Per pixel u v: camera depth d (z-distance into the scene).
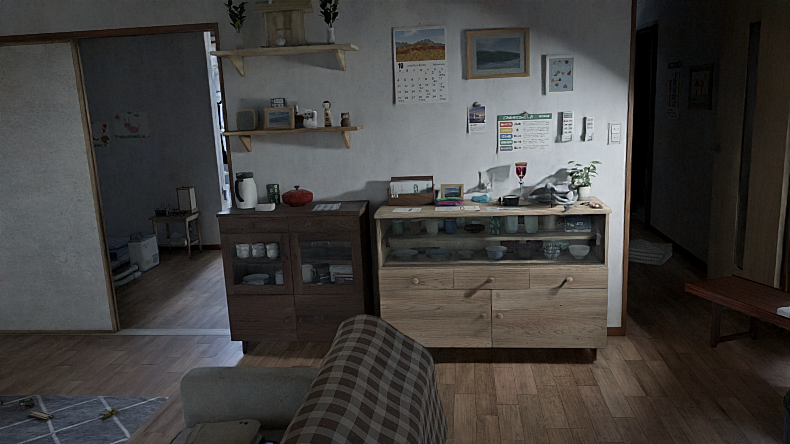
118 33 3.682
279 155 3.729
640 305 4.221
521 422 2.791
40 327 4.203
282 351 3.716
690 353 3.429
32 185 3.988
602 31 3.372
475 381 3.211
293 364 3.525
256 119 3.592
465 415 2.874
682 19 5.356
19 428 2.933
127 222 6.498
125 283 5.276
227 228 3.489
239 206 3.619
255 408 2.093
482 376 3.265
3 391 3.348
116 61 6.147
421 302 3.369
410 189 3.529
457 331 3.380
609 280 3.655
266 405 2.086
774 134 3.609
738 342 3.545
